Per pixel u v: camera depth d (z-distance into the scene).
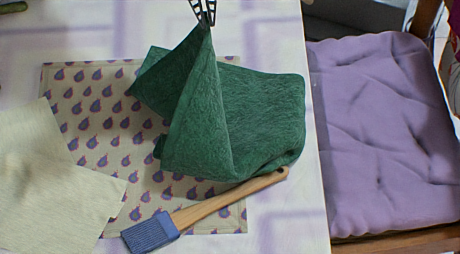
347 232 1.356
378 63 1.515
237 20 1.221
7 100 1.152
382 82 1.495
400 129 1.438
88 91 1.156
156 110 1.104
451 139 1.428
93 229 1.041
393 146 1.418
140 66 1.178
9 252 1.032
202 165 1.035
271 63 1.179
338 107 1.466
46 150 1.106
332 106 1.465
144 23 1.220
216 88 1.033
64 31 1.214
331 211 1.364
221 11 1.230
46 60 1.187
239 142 1.079
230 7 1.234
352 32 1.895
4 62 1.186
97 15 1.229
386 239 1.385
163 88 1.089
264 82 1.153
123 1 1.243
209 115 1.027
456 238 1.387
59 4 1.242
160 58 1.179
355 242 1.383
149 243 1.024
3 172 1.080
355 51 1.526
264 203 1.064
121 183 1.072
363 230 1.358
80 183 1.074
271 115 1.107
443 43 2.157
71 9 1.236
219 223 1.048
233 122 1.117
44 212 1.057
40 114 1.136
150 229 1.033
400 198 1.367
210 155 1.031
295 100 1.118
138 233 1.030
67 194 1.062
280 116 1.102
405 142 1.426
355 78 1.496
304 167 1.090
